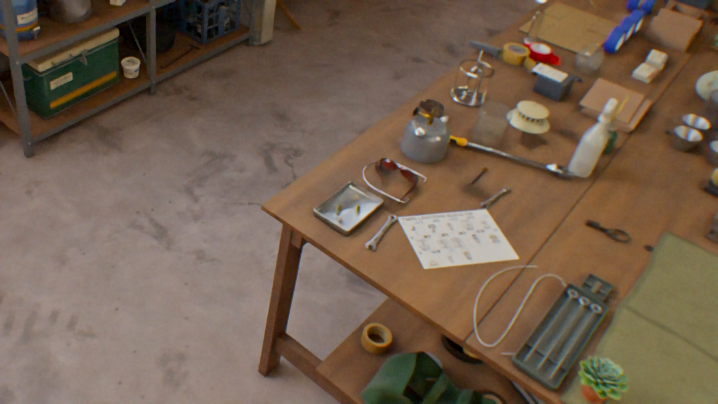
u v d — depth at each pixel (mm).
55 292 2889
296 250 2160
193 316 2790
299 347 2374
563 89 2488
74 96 3762
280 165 3570
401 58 4459
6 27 3146
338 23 4847
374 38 4674
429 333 2391
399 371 2137
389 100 4060
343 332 2720
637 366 1593
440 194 2110
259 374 2567
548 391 1548
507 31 2982
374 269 1864
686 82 2652
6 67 4052
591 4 3222
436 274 1846
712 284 1798
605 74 2695
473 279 1830
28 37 3368
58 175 3504
